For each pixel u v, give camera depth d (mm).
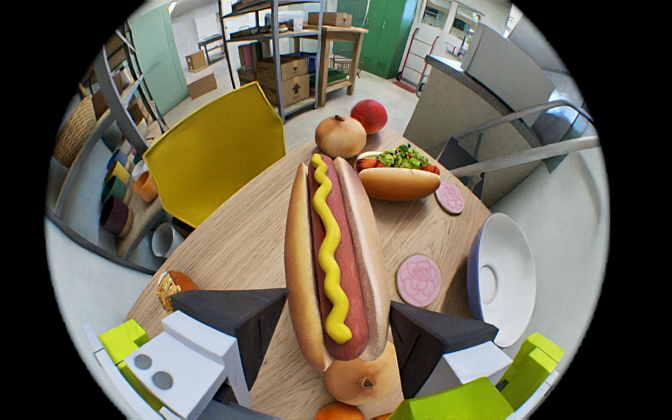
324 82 1360
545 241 195
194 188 394
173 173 314
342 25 887
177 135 278
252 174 541
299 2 641
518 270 187
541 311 117
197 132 320
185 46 2624
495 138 420
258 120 426
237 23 1379
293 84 1236
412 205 273
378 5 1131
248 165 513
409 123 691
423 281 212
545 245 191
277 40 737
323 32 889
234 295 57
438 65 395
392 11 1129
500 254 215
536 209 275
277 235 235
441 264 232
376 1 1073
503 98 296
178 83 1511
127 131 199
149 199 424
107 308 156
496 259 217
